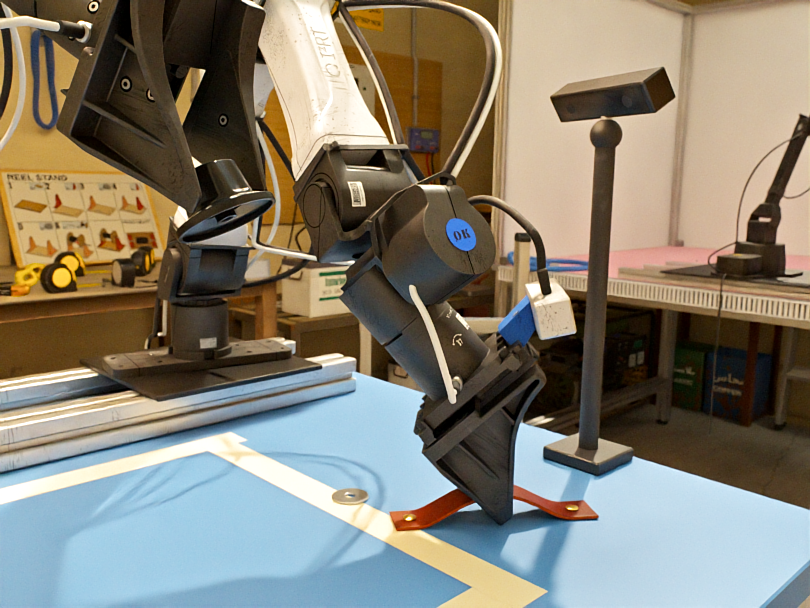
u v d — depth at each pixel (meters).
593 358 0.669
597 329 0.665
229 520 0.556
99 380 0.810
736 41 3.099
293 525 0.550
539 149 2.608
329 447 0.711
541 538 0.536
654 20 3.045
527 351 0.537
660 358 3.413
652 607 0.451
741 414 3.440
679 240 3.354
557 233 2.747
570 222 2.798
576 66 2.703
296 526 0.548
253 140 0.454
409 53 3.233
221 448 0.703
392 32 3.152
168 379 0.767
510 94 2.461
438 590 0.466
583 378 0.678
